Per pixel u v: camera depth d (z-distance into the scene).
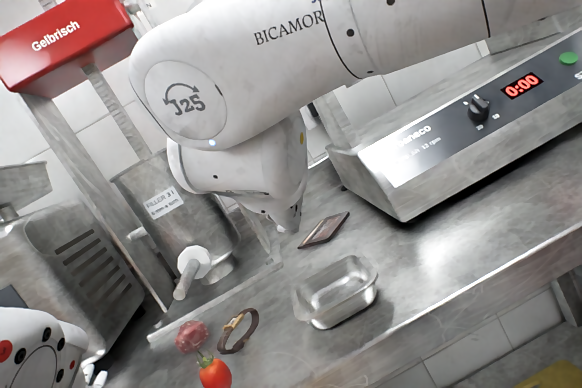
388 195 0.493
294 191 0.294
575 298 0.998
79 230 0.696
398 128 0.549
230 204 0.931
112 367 0.609
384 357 0.343
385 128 0.608
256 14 0.191
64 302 0.572
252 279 0.621
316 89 0.215
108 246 0.761
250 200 0.343
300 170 0.304
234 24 0.193
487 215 0.439
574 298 0.997
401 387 1.064
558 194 0.402
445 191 0.498
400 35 0.179
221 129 0.233
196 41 0.198
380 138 0.550
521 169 0.502
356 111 0.927
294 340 0.407
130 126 0.669
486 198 0.478
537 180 0.453
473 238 0.409
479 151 0.494
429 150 0.507
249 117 0.223
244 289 0.623
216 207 0.690
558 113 0.497
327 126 0.684
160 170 0.630
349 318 0.392
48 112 0.663
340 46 0.190
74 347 0.286
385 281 0.422
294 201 0.357
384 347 0.341
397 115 0.670
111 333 0.625
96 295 0.641
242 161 0.269
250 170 0.270
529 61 0.533
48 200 0.886
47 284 0.562
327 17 0.183
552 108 0.495
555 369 0.929
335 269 0.463
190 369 0.468
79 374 0.330
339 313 0.383
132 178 0.625
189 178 0.292
